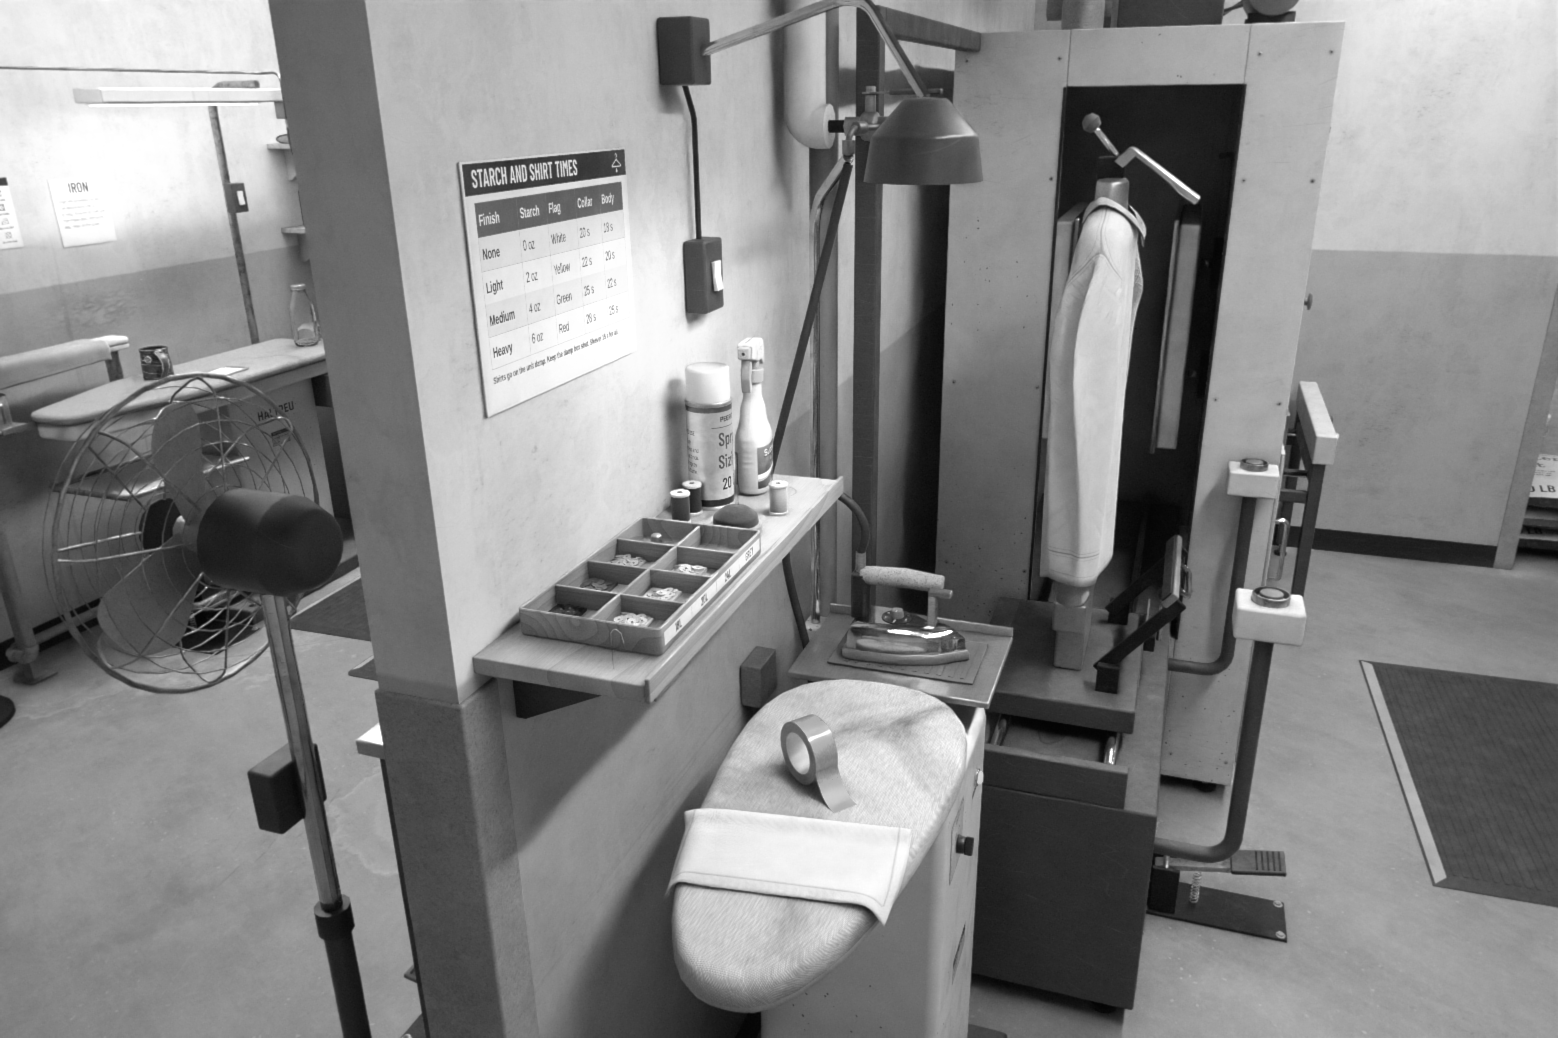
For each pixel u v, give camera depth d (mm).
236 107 4465
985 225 2697
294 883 2732
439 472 1080
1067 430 2075
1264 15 2483
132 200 4073
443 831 1221
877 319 1954
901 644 1867
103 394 3686
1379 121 4058
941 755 1595
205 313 4430
